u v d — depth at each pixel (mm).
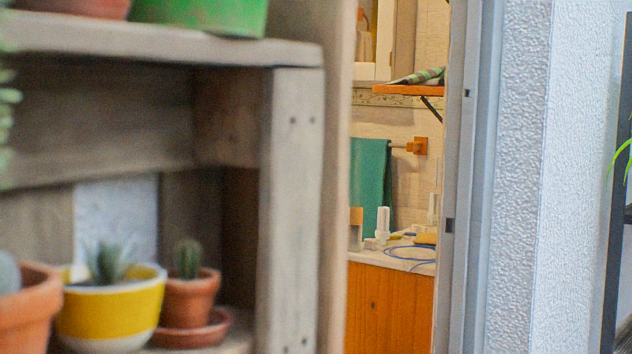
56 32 395
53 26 393
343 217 621
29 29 382
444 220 1565
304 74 576
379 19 2291
